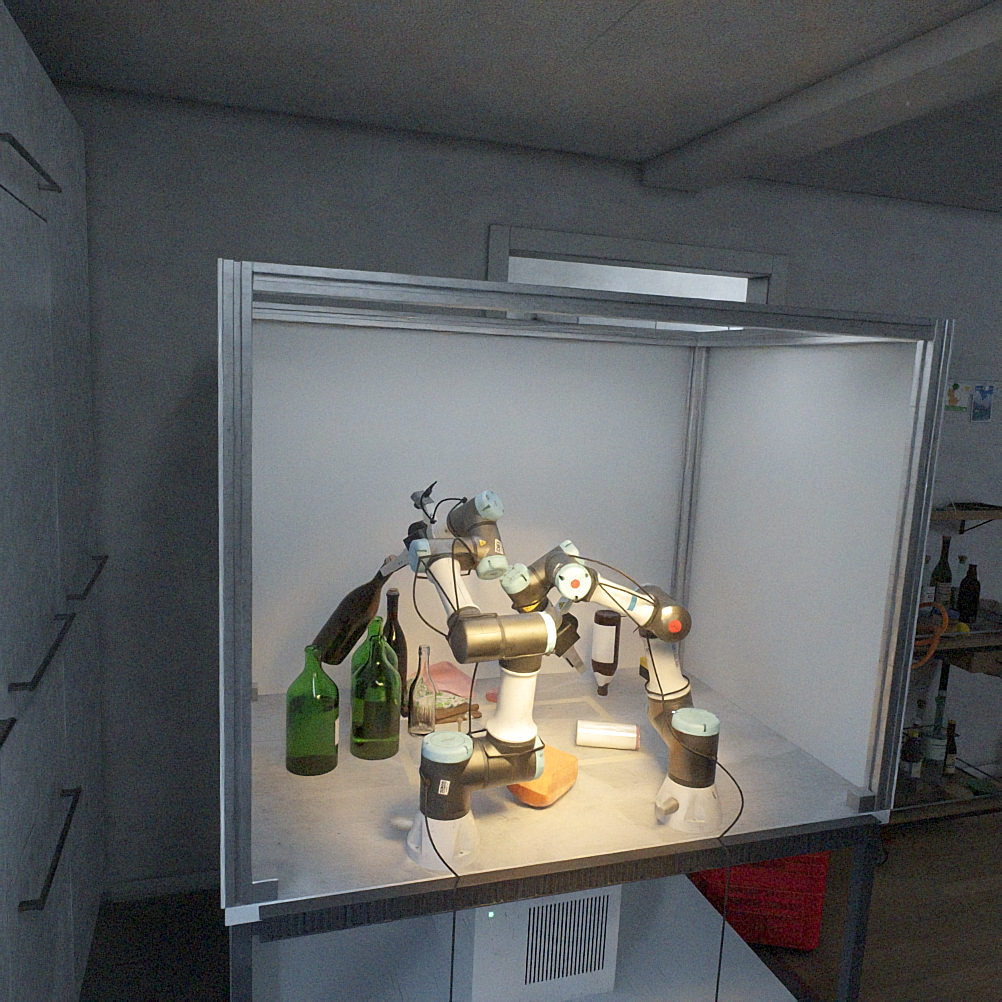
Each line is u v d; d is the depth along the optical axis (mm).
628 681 2334
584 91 2036
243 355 1166
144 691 2473
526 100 2124
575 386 2249
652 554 2407
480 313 2607
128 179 2244
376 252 2478
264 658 2106
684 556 2395
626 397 2301
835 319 1471
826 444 1867
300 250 2410
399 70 1953
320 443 2063
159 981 2226
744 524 2163
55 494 1754
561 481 2281
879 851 2898
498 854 1468
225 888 1284
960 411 3272
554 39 1729
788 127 2015
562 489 2286
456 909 1380
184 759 2543
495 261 2583
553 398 2235
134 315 2302
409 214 2490
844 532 1814
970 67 1592
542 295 1291
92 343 2281
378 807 1605
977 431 3316
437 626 2237
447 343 2121
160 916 2484
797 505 1963
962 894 2783
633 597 1550
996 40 1466
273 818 1549
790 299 2949
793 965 2403
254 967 1976
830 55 1744
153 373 2341
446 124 2365
